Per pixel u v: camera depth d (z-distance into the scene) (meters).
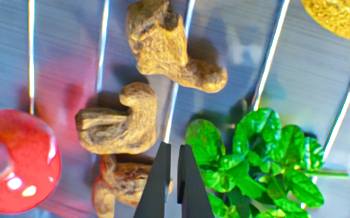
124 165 0.480
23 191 0.441
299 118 0.417
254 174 0.462
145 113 0.433
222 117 0.438
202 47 0.406
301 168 0.444
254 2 0.374
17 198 0.442
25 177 0.438
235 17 0.384
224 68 0.394
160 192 0.213
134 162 0.495
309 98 0.404
